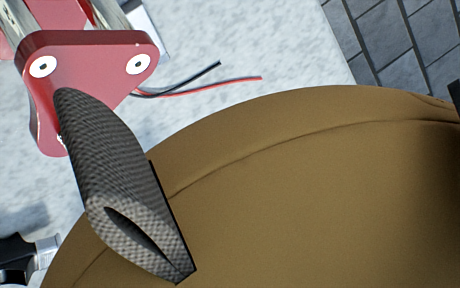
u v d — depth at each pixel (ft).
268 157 0.381
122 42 1.209
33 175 1.668
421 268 0.369
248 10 1.649
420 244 0.371
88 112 0.367
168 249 0.357
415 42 6.908
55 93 0.374
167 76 1.662
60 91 0.373
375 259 0.365
